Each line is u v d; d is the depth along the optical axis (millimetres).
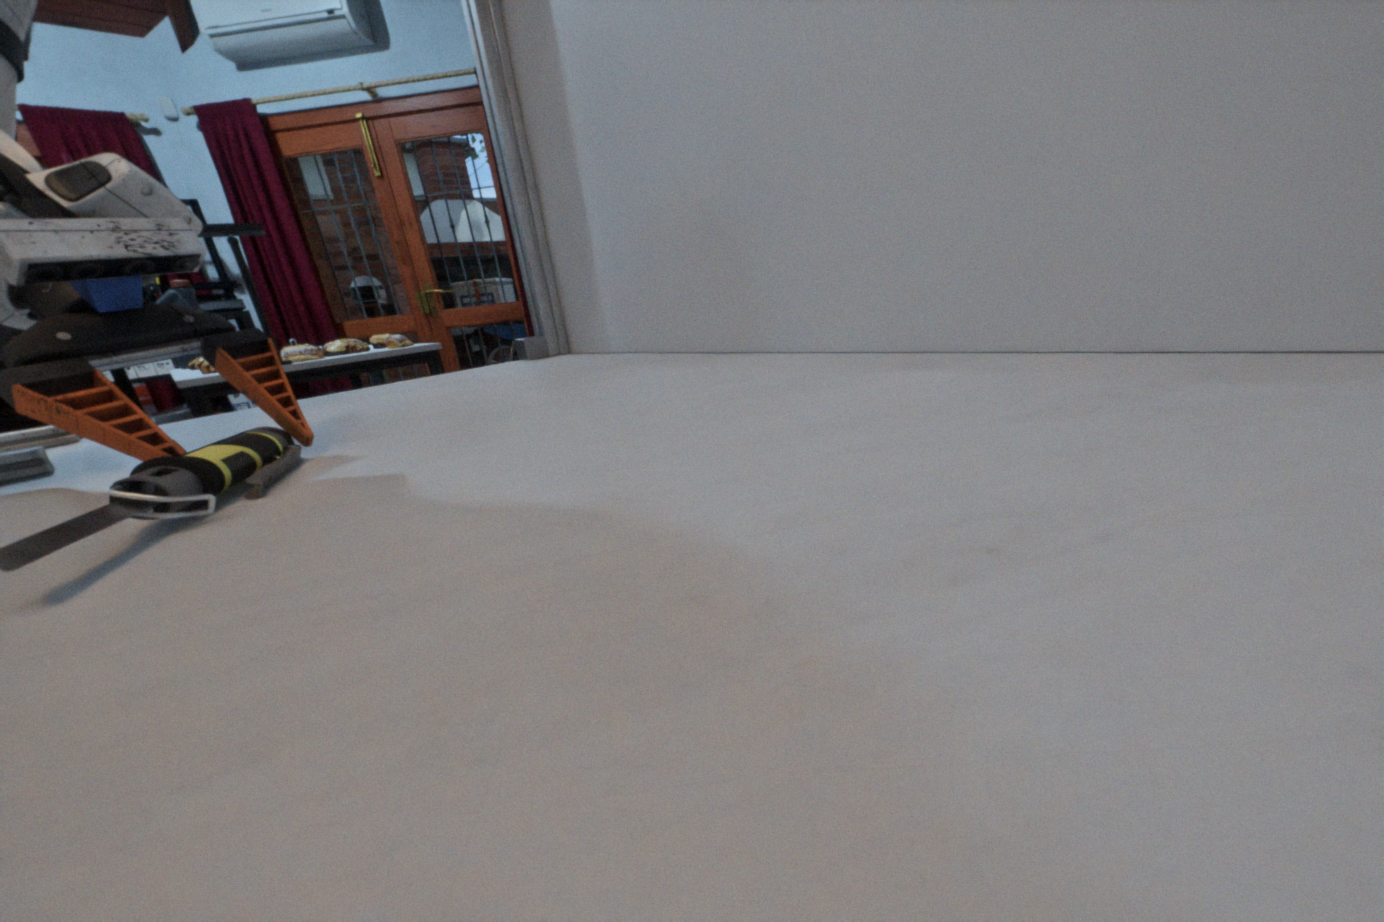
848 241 551
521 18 793
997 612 134
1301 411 249
